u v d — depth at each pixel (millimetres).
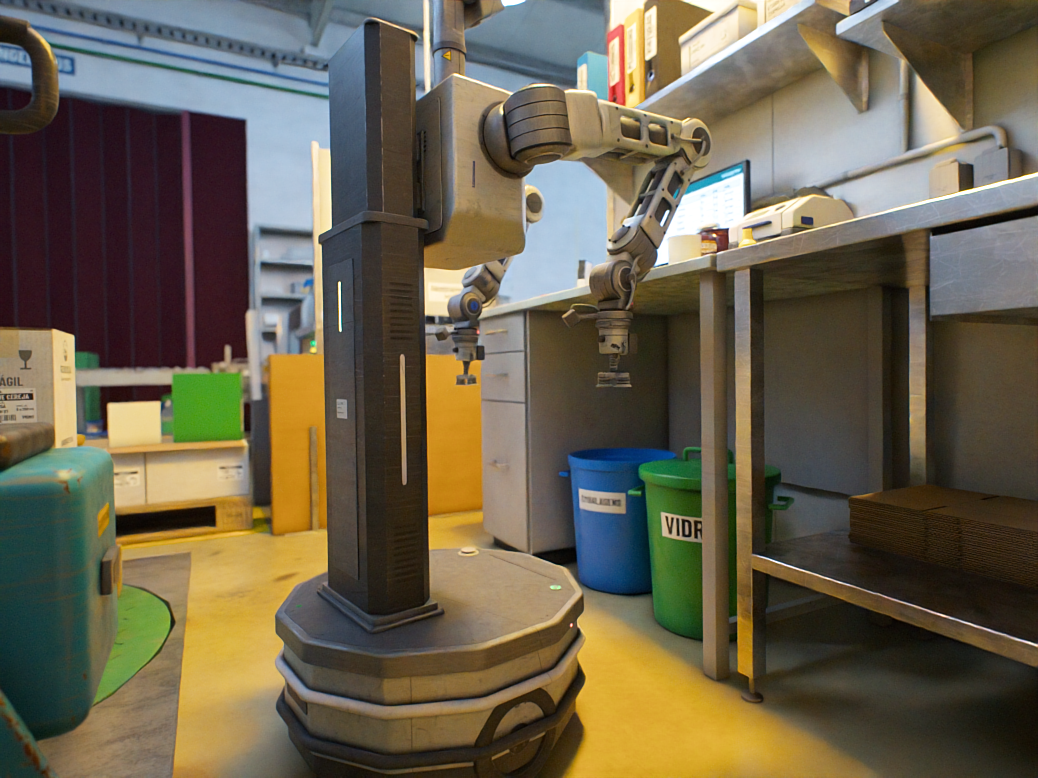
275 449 2585
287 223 6548
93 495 781
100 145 5878
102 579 818
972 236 852
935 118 1535
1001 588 1015
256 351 3208
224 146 6285
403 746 923
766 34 1623
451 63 1171
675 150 1167
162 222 6105
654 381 2322
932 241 899
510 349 2170
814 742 1106
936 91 1410
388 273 1001
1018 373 1389
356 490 1029
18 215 5542
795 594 1838
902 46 1349
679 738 1124
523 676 989
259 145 6415
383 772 923
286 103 6533
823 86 1809
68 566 714
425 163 1091
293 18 6557
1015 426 1396
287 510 2616
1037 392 1358
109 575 821
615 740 1120
